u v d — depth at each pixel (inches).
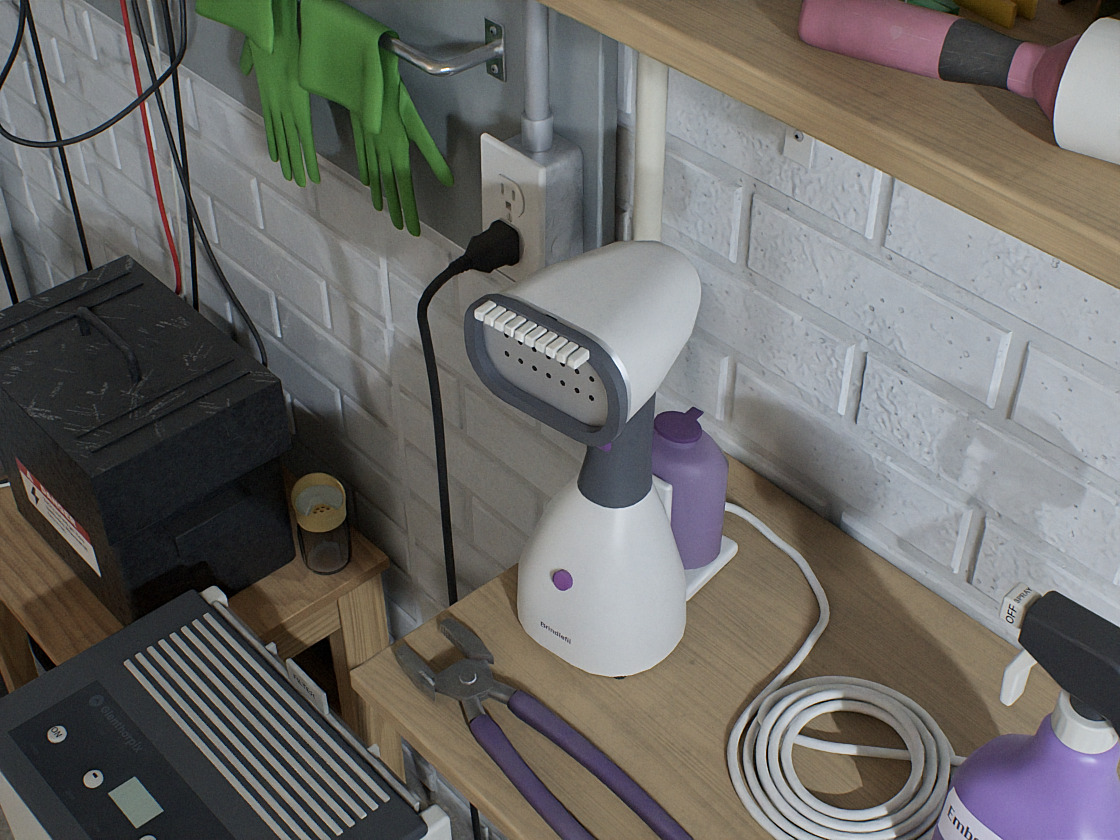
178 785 54.40
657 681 41.23
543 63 43.40
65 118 79.08
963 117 24.02
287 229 65.11
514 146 45.43
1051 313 36.06
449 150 51.01
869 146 24.09
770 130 40.45
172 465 62.18
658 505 39.96
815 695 39.64
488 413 59.04
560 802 38.33
